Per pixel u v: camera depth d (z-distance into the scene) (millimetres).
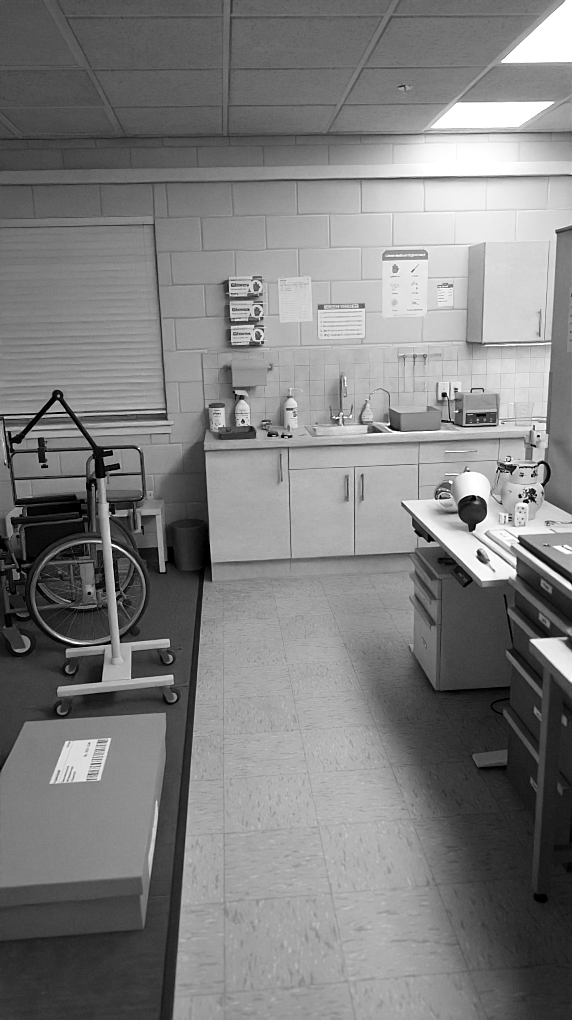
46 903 2046
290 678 3531
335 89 3830
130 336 5001
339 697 3339
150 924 2105
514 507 3234
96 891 2040
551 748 2021
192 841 2438
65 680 3580
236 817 2550
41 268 4863
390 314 5067
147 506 5040
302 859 2341
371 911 2128
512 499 3224
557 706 1992
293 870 2296
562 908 2117
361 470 4708
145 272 4915
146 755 2610
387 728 3075
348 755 2893
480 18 2972
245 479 4665
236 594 4645
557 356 3502
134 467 5179
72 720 2858
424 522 3275
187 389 5082
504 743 2941
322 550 4812
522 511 3135
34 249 4837
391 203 4902
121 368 5053
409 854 2349
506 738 2976
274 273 4949
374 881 2241
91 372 5037
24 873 2062
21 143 4655
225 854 2374
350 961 1964
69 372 5024
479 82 3787
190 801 2643
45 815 2305
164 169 4705
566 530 3089
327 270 4970
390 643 3878
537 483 3240
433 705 3246
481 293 4807
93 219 4790
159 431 5120
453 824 2481
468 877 2245
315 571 4910
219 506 4693
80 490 5188
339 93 3899
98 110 4111
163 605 4500
